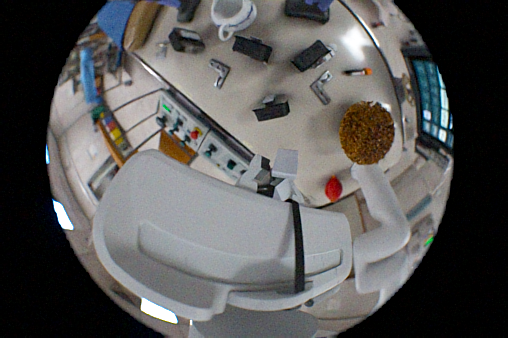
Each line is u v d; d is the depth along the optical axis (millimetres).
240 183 77
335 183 314
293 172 83
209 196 54
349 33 104
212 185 59
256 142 345
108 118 1765
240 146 384
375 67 121
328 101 219
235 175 464
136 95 1316
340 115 230
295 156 97
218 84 267
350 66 154
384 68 105
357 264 98
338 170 325
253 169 92
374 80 141
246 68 230
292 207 68
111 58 581
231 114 310
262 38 179
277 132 309
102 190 2448
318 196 426
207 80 265
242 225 50
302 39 158
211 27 173
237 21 125
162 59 236
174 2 72
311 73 199
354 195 1276
